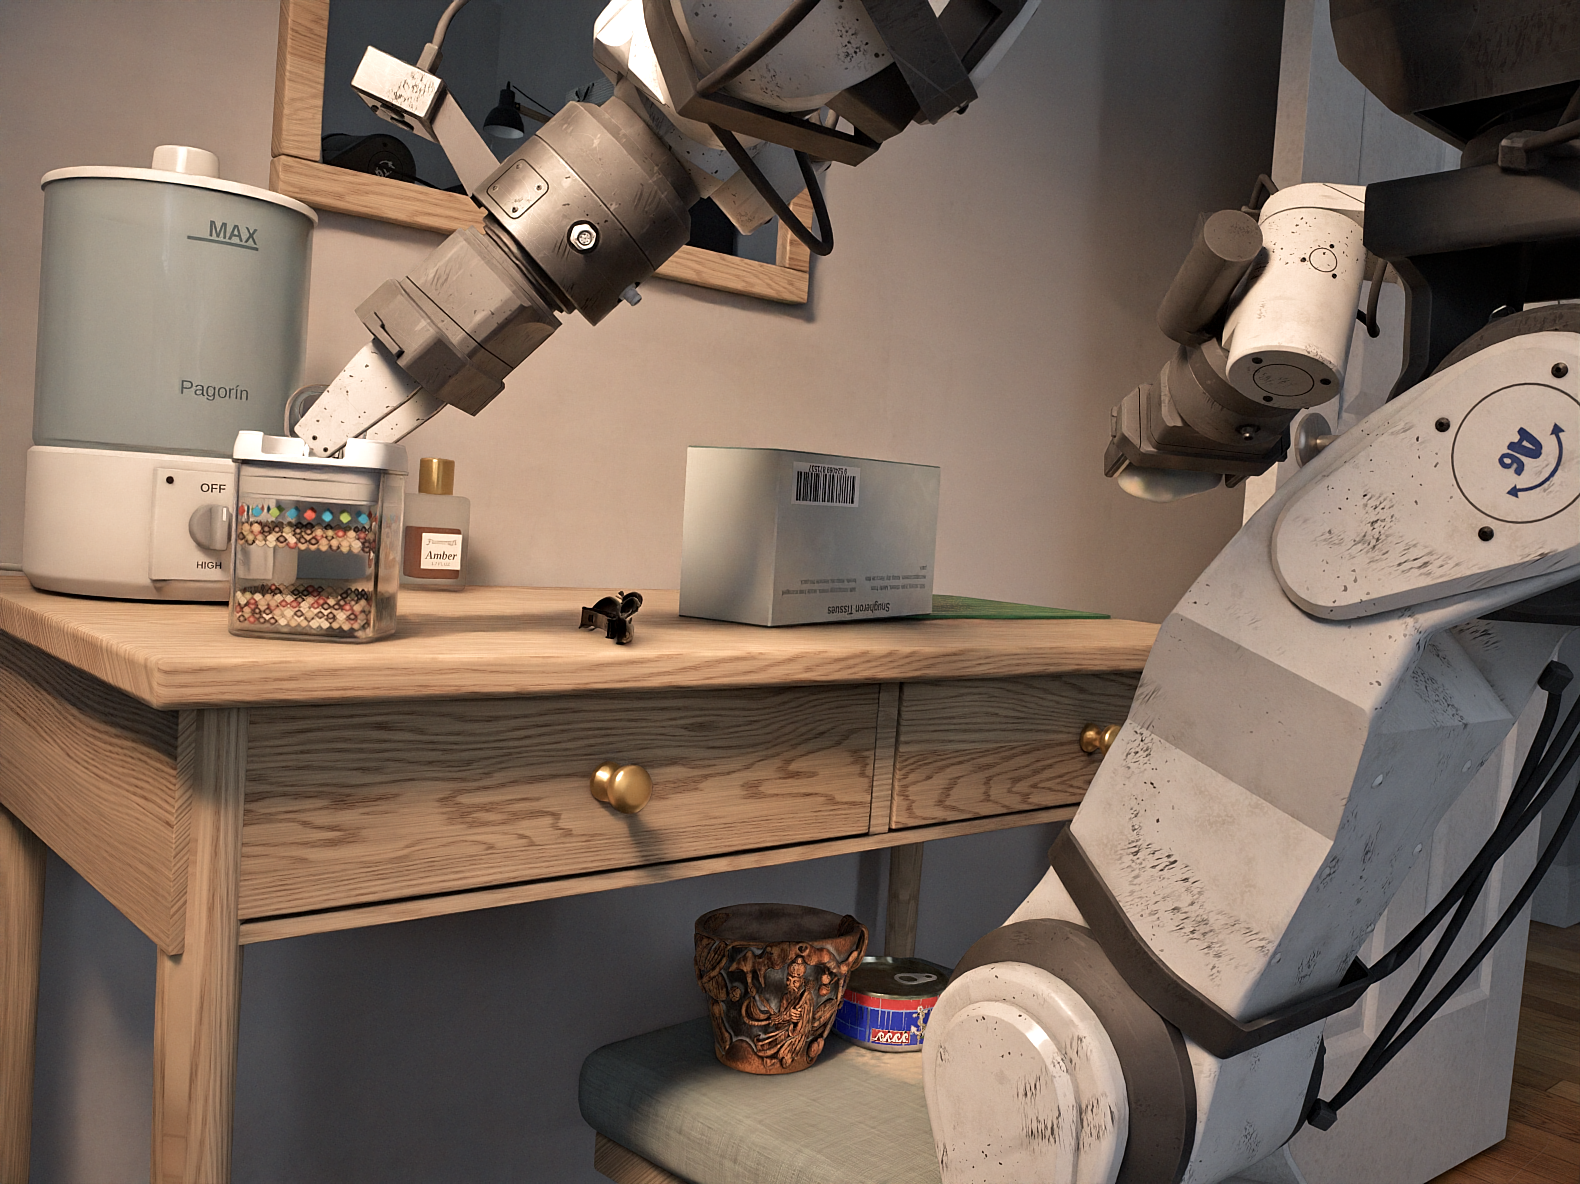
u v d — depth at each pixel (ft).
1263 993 1.935
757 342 4.356
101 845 2.210
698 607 3.092
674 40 1.503
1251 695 1.829
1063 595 5.512
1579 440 1.478
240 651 1.958
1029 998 2.010
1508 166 1.603
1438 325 1.811
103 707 2.213
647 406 4.098
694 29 1.448
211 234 2.518
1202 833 1.954
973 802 3.096
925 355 4.867
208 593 2.575
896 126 1.465
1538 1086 7.114
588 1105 3.065
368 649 2.092
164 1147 1.982
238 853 2.000
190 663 1.848
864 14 1.371
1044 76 5.167
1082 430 5.503
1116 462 3.315
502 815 2.292
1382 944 5.392
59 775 2.410
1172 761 1.993
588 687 2.275
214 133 3.211
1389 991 5.463
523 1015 3.991
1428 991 5.717
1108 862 2.072
